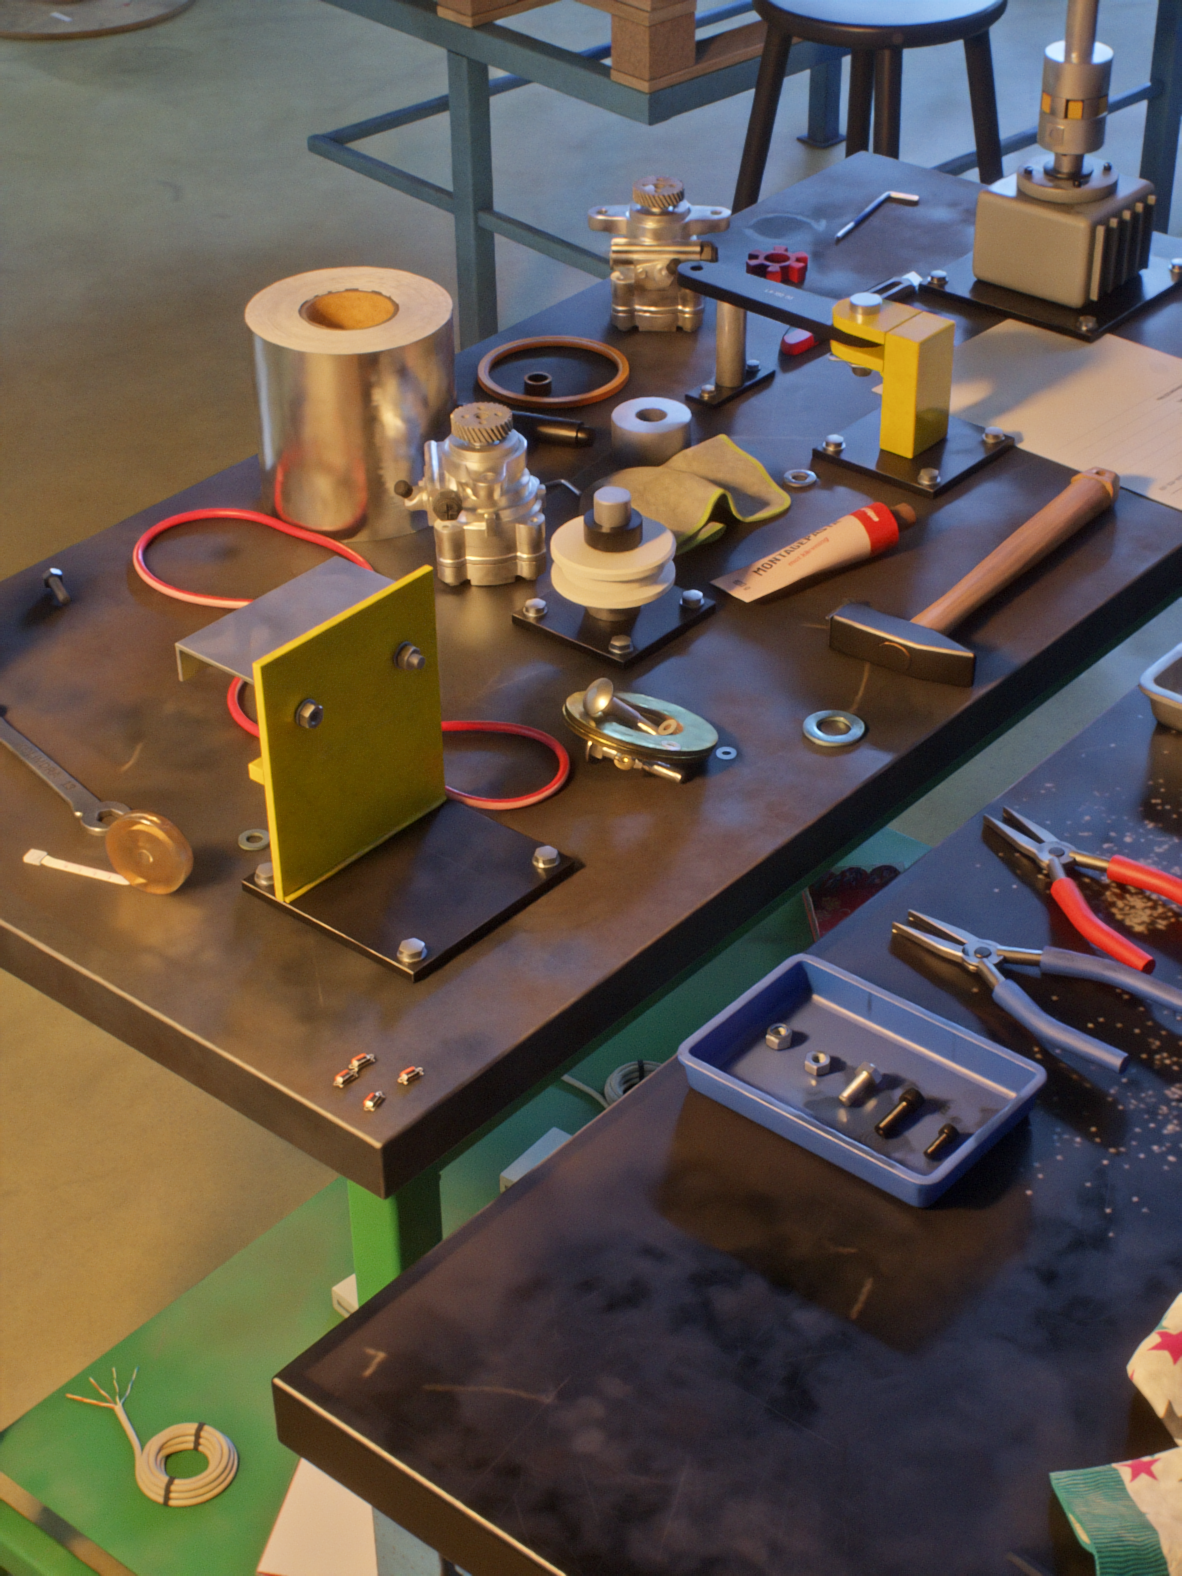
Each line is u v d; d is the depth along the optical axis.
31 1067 2.849
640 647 1.795
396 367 1.867
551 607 1.839
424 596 1.564
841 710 1.742
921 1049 1.455
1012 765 3.292
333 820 1.574
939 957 1.528
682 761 1.658
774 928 2.701
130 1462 2.140
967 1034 1.433
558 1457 1.229
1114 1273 1.320
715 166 4.909
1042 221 2.201
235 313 4.411
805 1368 1.271
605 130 5.064
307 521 1.934
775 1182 1.377
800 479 2.004
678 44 3.555
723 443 2.014
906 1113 1.405
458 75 3.839
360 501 1.916
